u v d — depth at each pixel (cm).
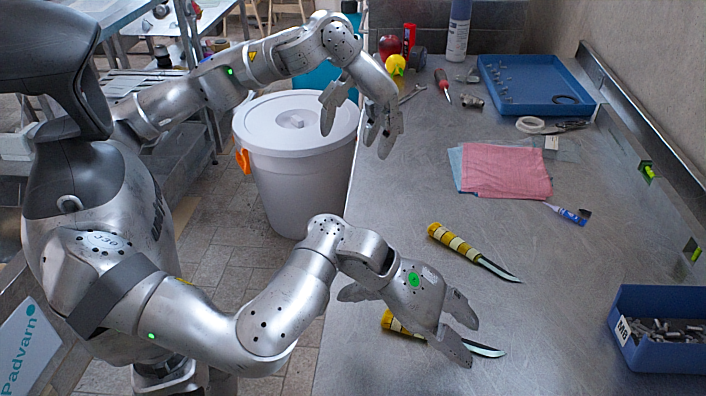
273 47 62.2
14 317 126.2
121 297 42.7
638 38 120.3
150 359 70.8
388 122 66.8
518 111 121.4
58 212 48.4
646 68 115.7
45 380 139.1
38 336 135.3
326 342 67.8
